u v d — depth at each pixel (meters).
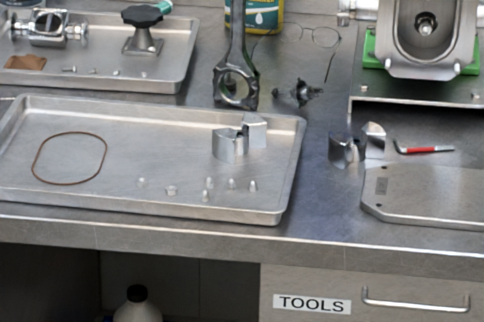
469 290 1.916
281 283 1.949
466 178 2.009
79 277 2.665
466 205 1.945
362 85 2.213
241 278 2.879
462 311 1.892
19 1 2.468
